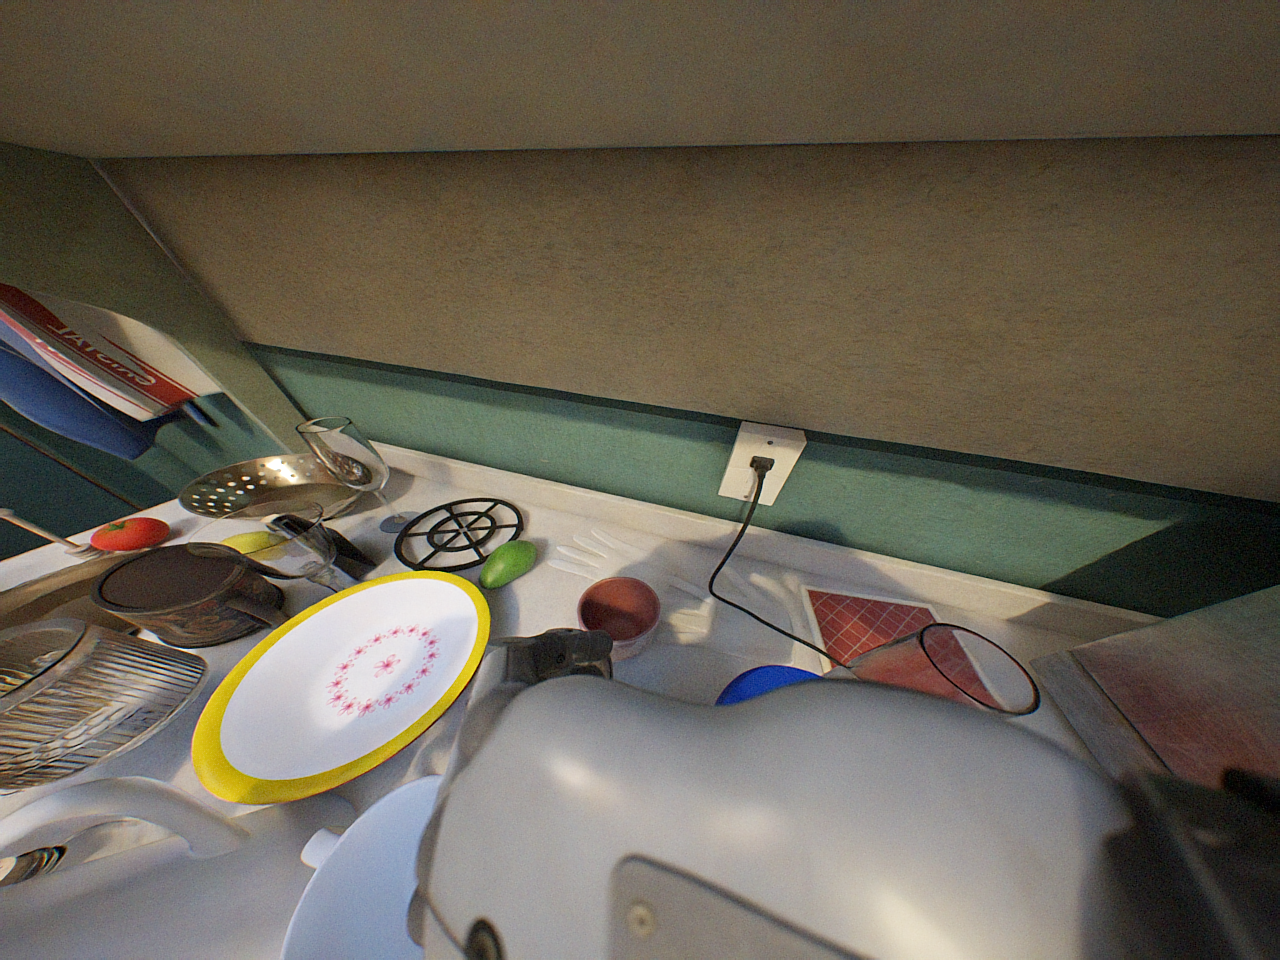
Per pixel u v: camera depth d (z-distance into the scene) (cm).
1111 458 28.1
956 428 30.1
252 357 53.3
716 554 48.8
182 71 17.1
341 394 55.1
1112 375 24.3
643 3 10.8
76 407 64.4
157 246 42.3
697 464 42.4
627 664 34.1
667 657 35.0
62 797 11.1
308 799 22.7
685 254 27.0
